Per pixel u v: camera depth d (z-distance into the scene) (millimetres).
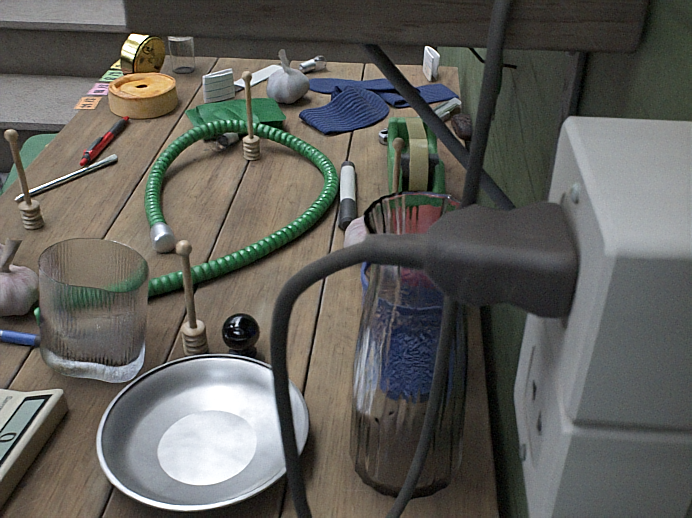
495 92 284
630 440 211
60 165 928
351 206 824
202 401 599
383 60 397
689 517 222
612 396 202
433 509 523
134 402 580
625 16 282
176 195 872
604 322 189
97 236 800
